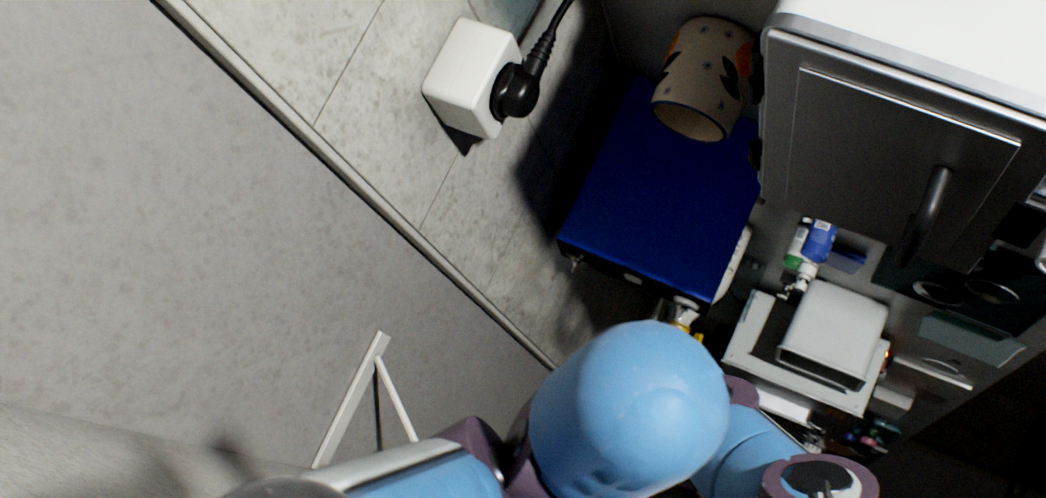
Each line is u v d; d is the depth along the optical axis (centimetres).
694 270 100.3
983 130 43.9
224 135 50.9
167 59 44.7
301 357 67.6
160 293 50.6
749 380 169.3
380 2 57.9
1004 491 726.7
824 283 146.4
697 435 11.1
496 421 118.0
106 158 43.3
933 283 124.6
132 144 44.6
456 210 80.2
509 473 12.9
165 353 52.8
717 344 209.7
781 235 136.4
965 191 50.4
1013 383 479.0
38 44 37.2
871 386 156.7
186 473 48.2
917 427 224.0
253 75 49.2
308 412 71.6
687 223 101.7
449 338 93.0
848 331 143.3
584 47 93.9
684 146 103.9
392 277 76.5
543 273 109.0
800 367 154.4
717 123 84.5
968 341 142.5
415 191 72.0
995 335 134.0
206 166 50.4
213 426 60.1
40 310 42.7
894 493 744.4
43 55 37.7
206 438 59.8
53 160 40.3
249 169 54.1
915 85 43.2
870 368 157.5
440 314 88.6
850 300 144.8
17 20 35.8
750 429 15.7
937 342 150.5
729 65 84.5
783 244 139.8
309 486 8.4
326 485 8.6
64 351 45.1
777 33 45.2
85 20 39.1
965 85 42.5
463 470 11.7
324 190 62.4
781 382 159.9
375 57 59.8
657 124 104.8
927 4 44.2
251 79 49.2
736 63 84.7
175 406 55.5
